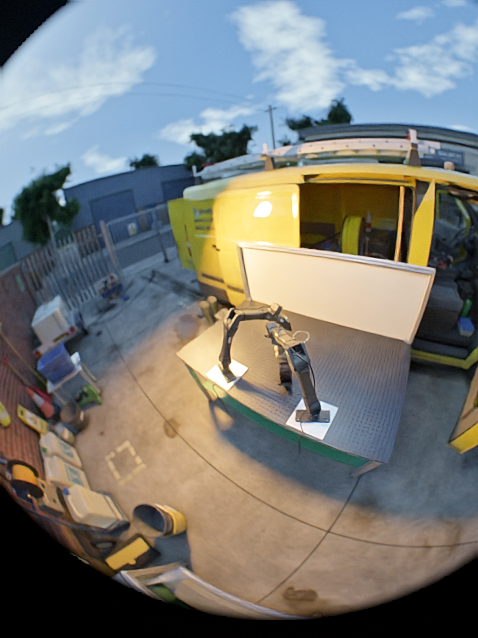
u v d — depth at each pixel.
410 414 1.261
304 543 0.432
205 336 1.543
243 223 1.939
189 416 1.505
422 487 0.603
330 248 2.515
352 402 0.914
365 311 1.358
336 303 1.473
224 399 1.492
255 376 1.165
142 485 0.739
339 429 0.781
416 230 1.162
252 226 1.888
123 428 1.227
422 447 0.930
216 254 2.480
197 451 1.176
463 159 2.807
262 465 1.091
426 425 1.100
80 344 2.313
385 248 2.119
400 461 0.897
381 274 1.179
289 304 1.752
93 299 3.889
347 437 0.731
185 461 1.068
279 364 1.159
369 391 0.954
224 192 1.946
